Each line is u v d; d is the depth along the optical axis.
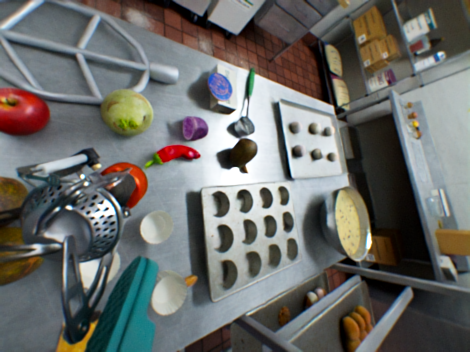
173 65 0.531
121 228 0.083
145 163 0.438
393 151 2.578
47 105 0.357
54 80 0.371
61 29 0.394
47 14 0.385
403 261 2.472
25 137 0.332
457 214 2.118
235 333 0.713
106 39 0.442
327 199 0.751
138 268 0.081
